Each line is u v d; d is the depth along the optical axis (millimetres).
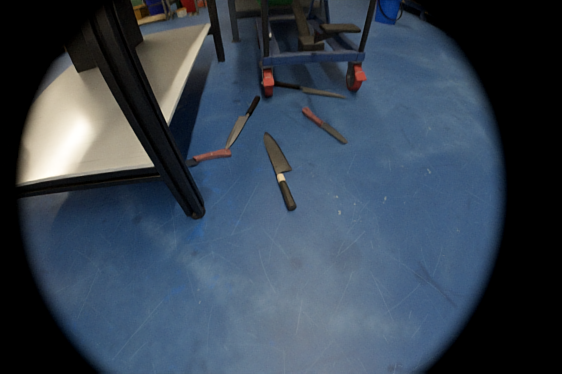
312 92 1015
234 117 942
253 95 1053
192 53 863
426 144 755
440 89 1019
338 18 2028
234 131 861
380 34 1641
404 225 561
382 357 382
